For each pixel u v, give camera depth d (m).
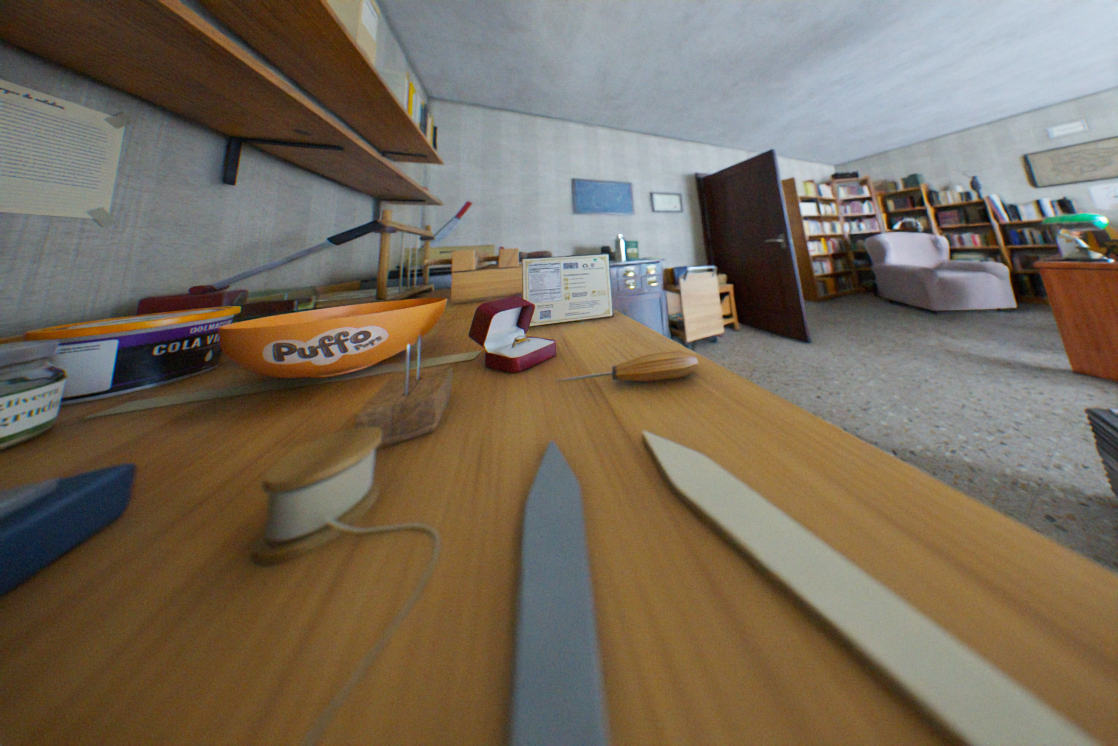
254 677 0.069
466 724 0.060
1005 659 0.065
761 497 0.106
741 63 1.784
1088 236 1.747
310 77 0.721
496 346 0.272
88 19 0.293
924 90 2.260
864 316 2.536
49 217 0.350
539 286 0.398
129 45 0.329
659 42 1.559
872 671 0.064
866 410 1.174
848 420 1.117
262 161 0.650
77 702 0.067
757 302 2.365
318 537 0.101
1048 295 1.433
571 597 0.078
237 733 0.061
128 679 0.070
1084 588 0.077
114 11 0.286
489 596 0.083
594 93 2.026
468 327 0.407
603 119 2.436
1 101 0.317
